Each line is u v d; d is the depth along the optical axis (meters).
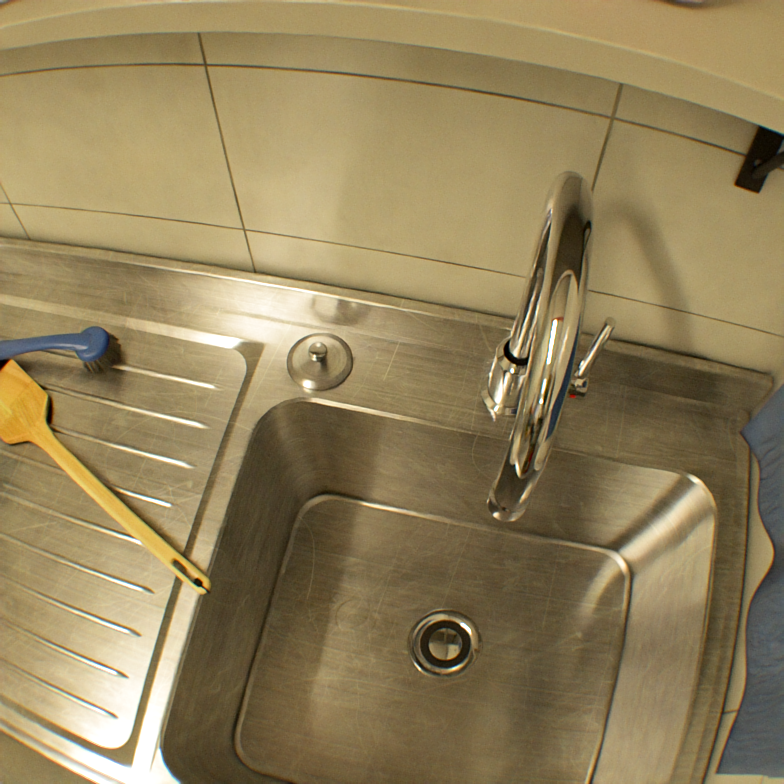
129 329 0.756
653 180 0.483
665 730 0.570
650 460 0.664
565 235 0.343
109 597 0.609
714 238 0.514
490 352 0.711
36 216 0.707
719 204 0.481
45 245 0.737
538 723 0.756
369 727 0.761
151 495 0.661
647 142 0.453
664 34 0.240
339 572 0.858
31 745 0.517
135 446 0.687
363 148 0.531
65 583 0.615
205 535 0.635
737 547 0.613
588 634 0.810
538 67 0.424
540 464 0.364
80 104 0.538
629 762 0.621
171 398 0.713
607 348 0.657
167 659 0.576
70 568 0.622
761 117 0.238
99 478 0.669
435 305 0.683
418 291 0.682
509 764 0.731
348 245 0.644
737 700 0.519
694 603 0.620
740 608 0.593
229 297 0.734
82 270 0.753
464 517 0.877
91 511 0.652
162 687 0.563
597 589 0.838
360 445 0.766
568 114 0.453
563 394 0.341
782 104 0.227
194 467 0.675
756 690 0.349
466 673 0.792
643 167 0.475
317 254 0.666
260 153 0.559
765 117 0.237
